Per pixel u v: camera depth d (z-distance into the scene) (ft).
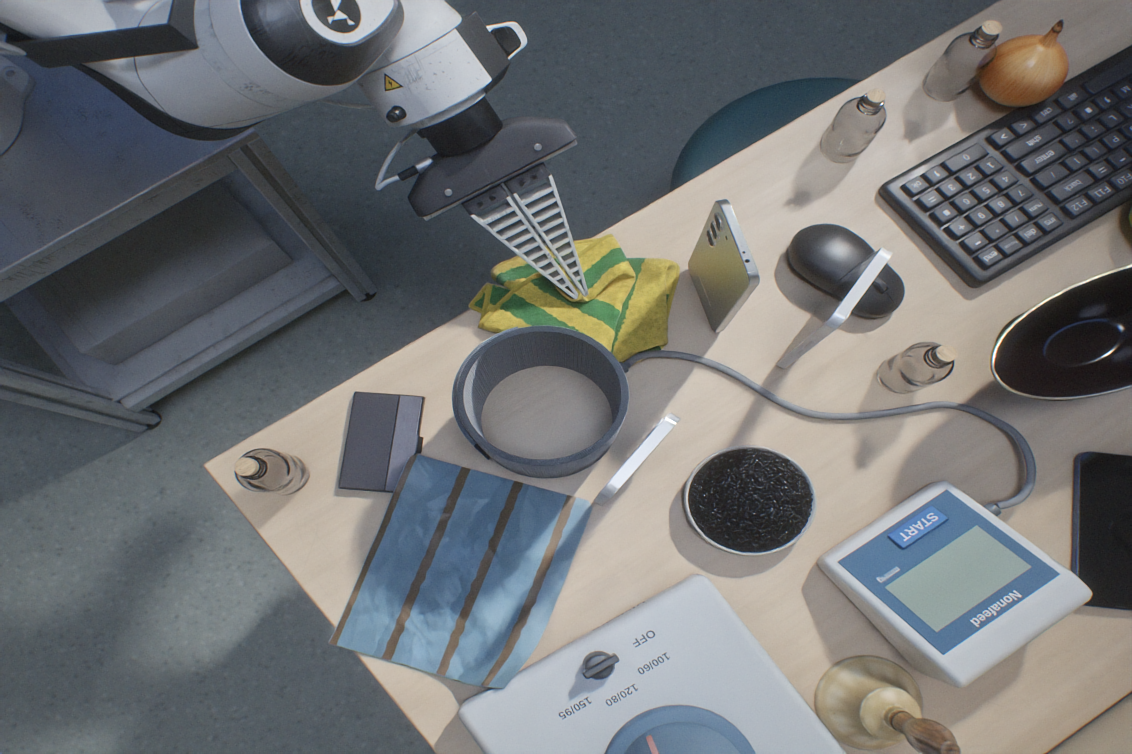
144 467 4.895
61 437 4.927
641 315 2.518
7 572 4.763
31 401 3.843
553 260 2.427
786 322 2.595
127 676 4.652
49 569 4.769
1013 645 2.128
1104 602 2.397
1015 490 2.492
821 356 2.573
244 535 4.818
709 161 3.395
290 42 1.677
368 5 1.770
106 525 4.823
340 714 4.620
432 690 2.360
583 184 5.292
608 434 2.071
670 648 2.264
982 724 2.354
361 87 2.071
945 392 2.553
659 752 1.941
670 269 2.586
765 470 2.386
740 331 2.587
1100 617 2.417
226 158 3.120
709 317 2.562
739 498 2.333
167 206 3.168
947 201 2.629
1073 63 2.792
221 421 4.955
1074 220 2.606
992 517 2.306
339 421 2.518
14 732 4.586
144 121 3.065
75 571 4.768
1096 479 2.470
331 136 5.346
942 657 2.130
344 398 2.532
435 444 2.506
